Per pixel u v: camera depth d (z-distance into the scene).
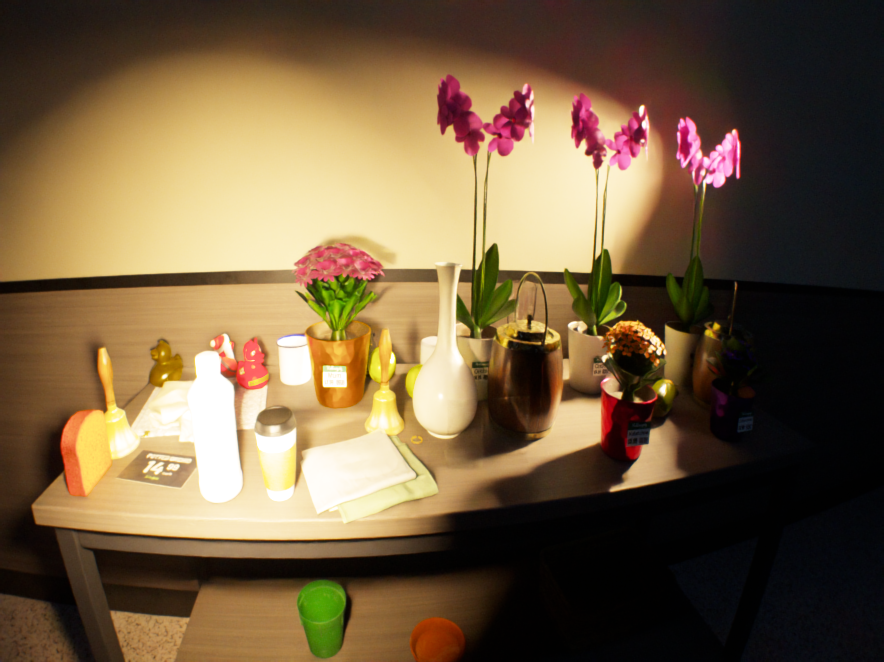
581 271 1.260
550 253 1.232
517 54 1.101
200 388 0.572
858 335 1.570
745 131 1.259
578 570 1.289
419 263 1.178
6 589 1.149
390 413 0.842
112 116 0.953
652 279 1.303
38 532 1.135
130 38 0.921
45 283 0.997
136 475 0.640
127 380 1.098
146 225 1.030
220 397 0.580
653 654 0.990
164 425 0.778
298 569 1.309
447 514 0.636
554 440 0.835
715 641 0.994
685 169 1.249
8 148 0.902
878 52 1.294
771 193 1.326
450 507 0.647
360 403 0.955
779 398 1.528
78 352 1.055
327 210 1.109
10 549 1.127
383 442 0.776
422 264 1.179
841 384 1.607
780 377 1.505
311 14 0.997
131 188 1.002
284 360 1.004
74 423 0.569
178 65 0.962
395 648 1.037
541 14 1.087
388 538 0.663
